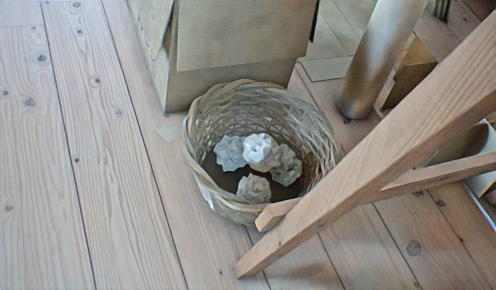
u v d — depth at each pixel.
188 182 0.978
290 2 0.960
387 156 0.435
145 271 0.849
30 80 1.059
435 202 1.075
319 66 1.275
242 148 0.967
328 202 0.541
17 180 0.907
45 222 0.868
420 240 1.003
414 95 0.392
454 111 0.357
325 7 1.446
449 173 0.755
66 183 0.923
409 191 0.779
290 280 0.892
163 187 0.960
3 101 1.011
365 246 0.968
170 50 0.948
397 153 0.422
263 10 0.946
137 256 0.862
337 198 0.522
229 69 1.046
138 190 0.945
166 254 0.875
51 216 0.877
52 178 0.924
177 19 0.899
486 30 0.322
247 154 0.931
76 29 1.184
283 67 1.106
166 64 0.989
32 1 1.215
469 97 0.343
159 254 0.873
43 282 0.803
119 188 0.939
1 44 1.107
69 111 1.028
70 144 0.978
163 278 0.847
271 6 0.948
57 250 0.841
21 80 1.054
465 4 1.627
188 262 0.874
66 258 0.835
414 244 0.994
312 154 1.011
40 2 1.222
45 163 0.941
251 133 1.072
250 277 0.880
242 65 1.052
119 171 0.962
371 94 1.123
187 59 0.941
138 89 1.105
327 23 1.399
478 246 1.023
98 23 1.213
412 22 0.983
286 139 1.054
